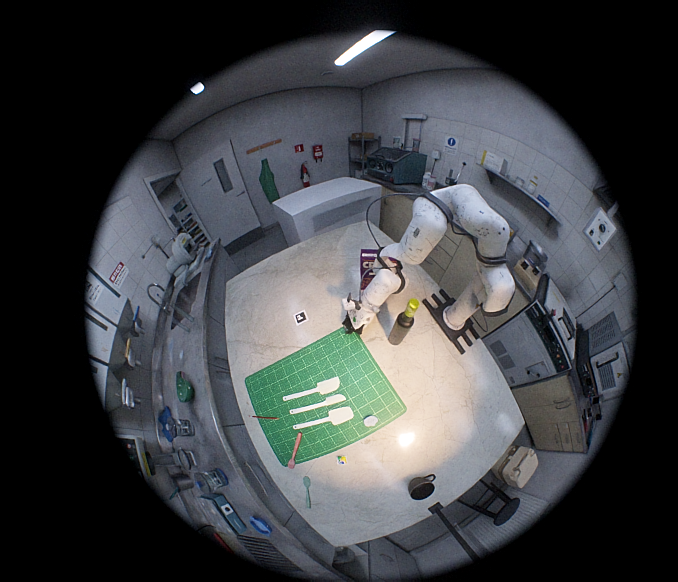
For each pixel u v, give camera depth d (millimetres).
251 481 263
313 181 2274
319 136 1522
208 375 464
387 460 406
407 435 459
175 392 344
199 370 442
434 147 1087
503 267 294
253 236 2302
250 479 270
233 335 665
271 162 1545
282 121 977
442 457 386
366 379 579
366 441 454
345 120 1379
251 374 572
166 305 562
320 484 338
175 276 768
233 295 799
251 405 498
